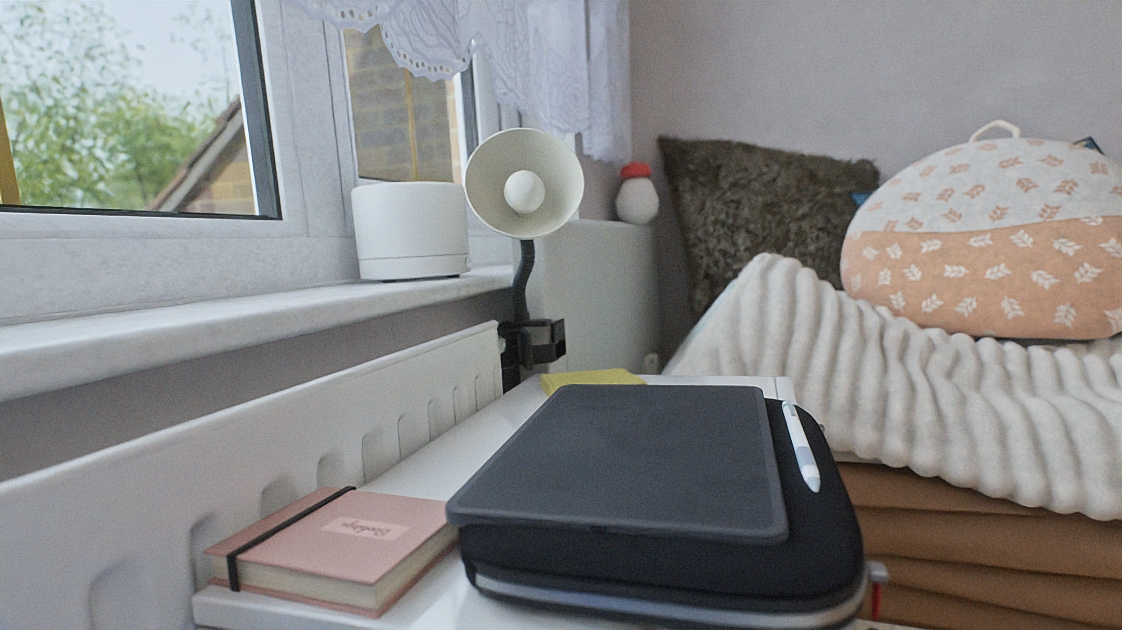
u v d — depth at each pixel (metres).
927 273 0.986
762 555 0.257
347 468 0.437
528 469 0.352
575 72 0.950
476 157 0.631
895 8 1.521
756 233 1.451
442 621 0.276
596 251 1.068
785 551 0.259
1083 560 0.694
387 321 0.631
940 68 1.510
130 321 0.394
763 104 1.644
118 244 0.497
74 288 0.466
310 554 0.307
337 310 0.496
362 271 0.731
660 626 0.249
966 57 1.491
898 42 1.529
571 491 0.319
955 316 0.963
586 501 0.307
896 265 1.024
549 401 0.487
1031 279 0.895
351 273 0.778
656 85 1.722
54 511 0.259
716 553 0.260
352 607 0.287
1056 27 1.432
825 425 0.760
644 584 0.250
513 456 0.374
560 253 0.876
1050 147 0.953
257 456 0.360
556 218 0.661
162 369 0.393
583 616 0.273
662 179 1.754
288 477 0.383
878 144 1.574
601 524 0.284
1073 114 1.445
